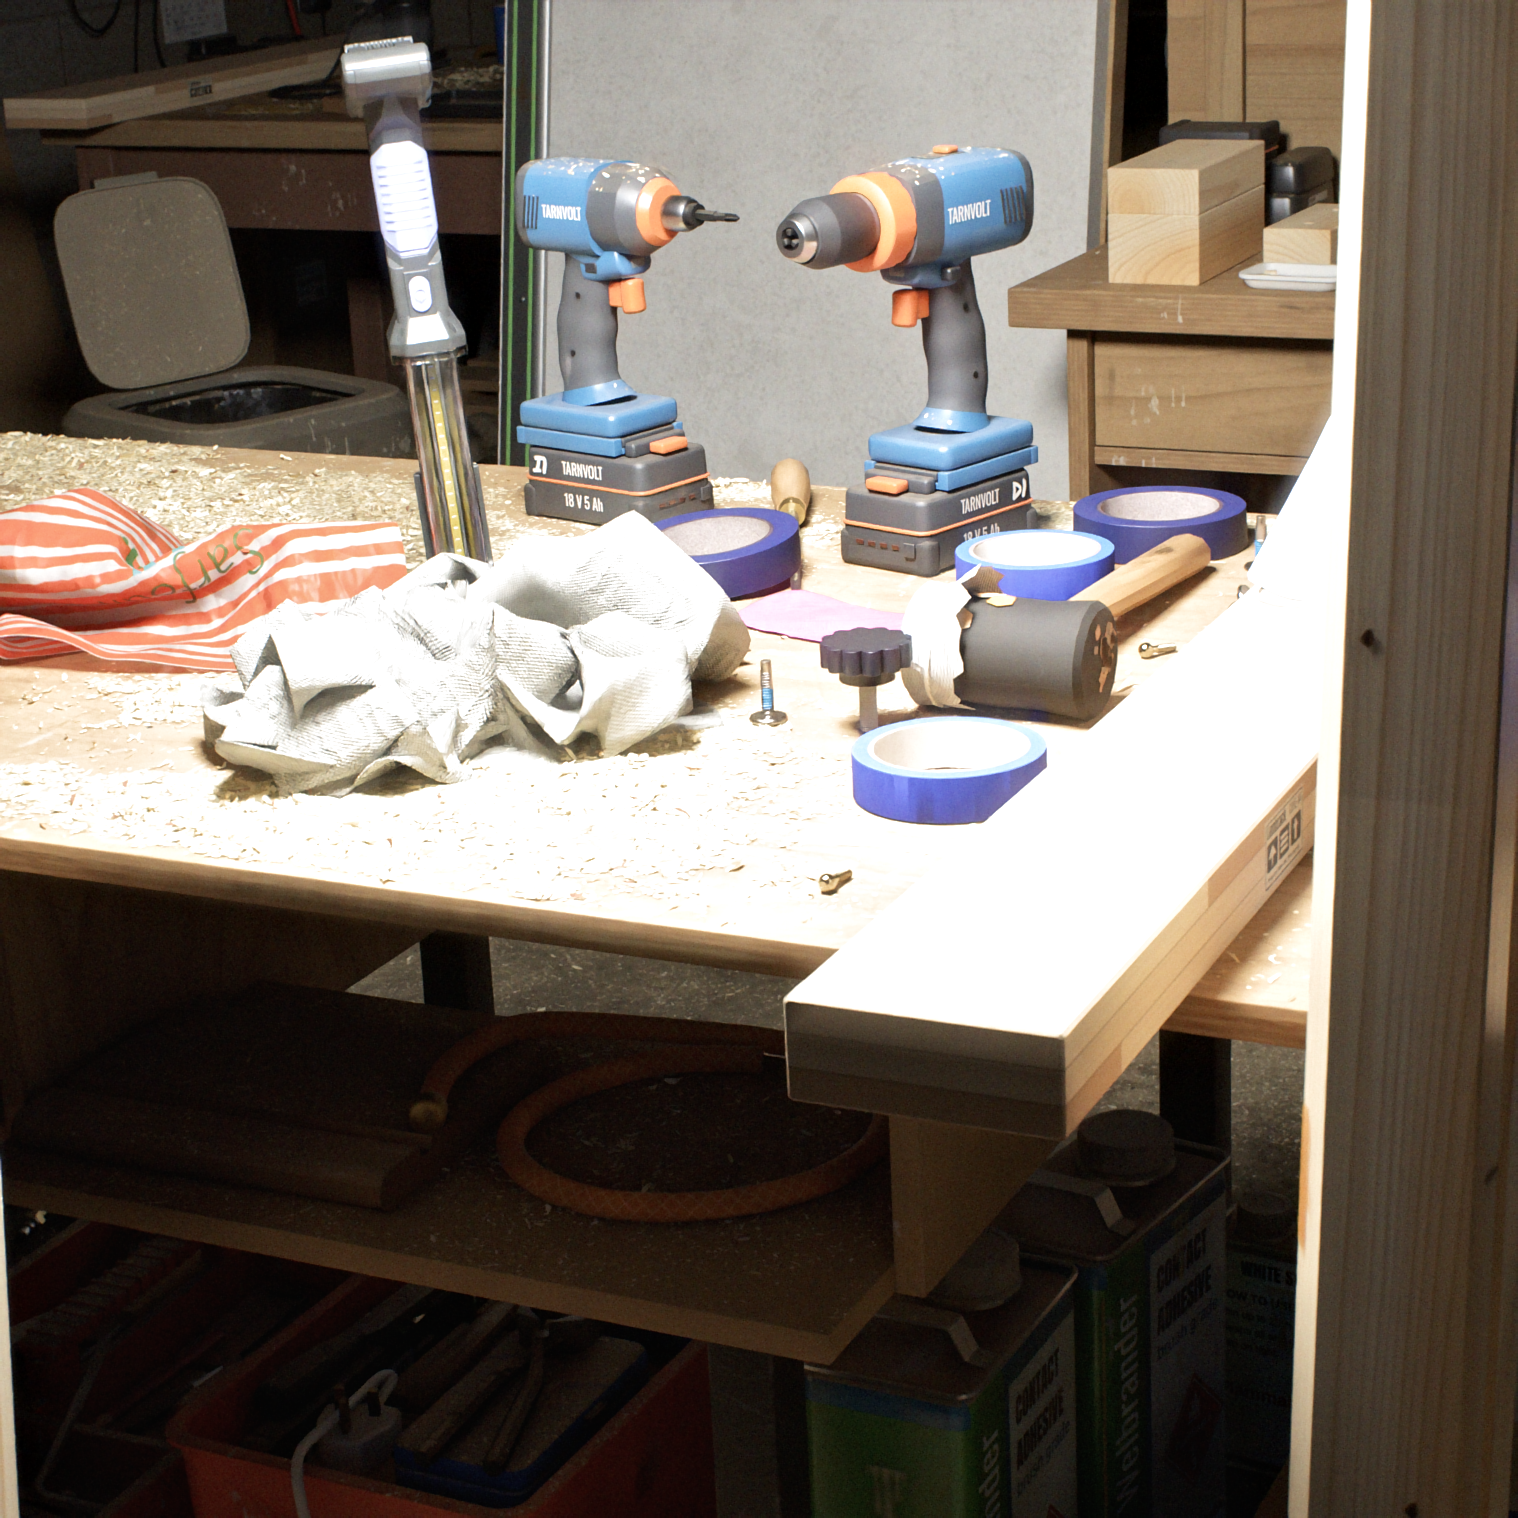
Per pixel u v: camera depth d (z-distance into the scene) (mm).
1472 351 1110
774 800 1571
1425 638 1137
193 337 4305
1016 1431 1789
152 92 4797
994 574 1704
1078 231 3509
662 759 1640
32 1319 2282
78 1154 1858
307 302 7001
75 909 1940
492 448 4987
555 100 3777
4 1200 1853
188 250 4307
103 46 6789
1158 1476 1969
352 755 1601
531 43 3768
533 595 1748
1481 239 1101
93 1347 2255
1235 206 3183
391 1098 1868
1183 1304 1964
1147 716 1530
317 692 1607
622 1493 1943
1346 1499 1215
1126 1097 3309
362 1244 1742
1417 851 1154
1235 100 3468
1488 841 1141
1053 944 1250
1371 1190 1187
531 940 1448
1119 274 3133
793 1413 1690
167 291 4284
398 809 1573
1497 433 1112
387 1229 1758
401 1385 2034
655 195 2054
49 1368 2134
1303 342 3082
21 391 6300
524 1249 1727
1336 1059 1183
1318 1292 1204
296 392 4330
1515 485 1117
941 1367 1755
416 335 1841
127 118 4746
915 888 1318
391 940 2278
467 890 1468
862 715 1666
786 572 1951
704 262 3718
